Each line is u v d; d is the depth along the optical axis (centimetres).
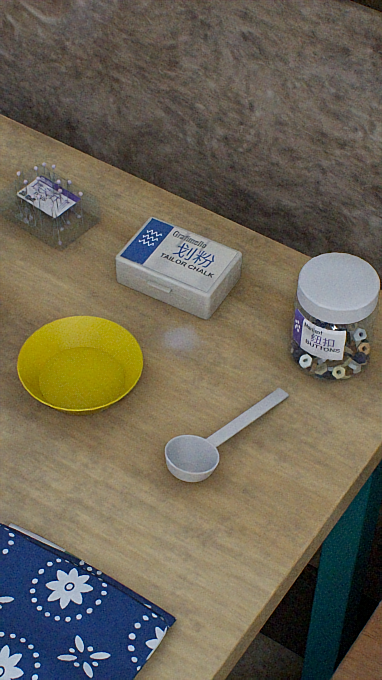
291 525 99.8
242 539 98.9
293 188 123.5
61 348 110.3
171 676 91.5
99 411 106.0
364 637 97.1
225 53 117.6
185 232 116.1
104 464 103.3
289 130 119.1
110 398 107.1
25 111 139.0
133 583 96.3
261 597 95.7
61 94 133.9
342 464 103.6
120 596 94.3
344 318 103.4
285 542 98.8
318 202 122.8
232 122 122.6
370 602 160.5
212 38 117.3
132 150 133.2
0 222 121.0
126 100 128.9
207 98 122.4
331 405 107.5
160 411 106.8
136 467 103.1
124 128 131.7
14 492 101.4
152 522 99.8
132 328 112.7
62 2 125.3
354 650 96.3
